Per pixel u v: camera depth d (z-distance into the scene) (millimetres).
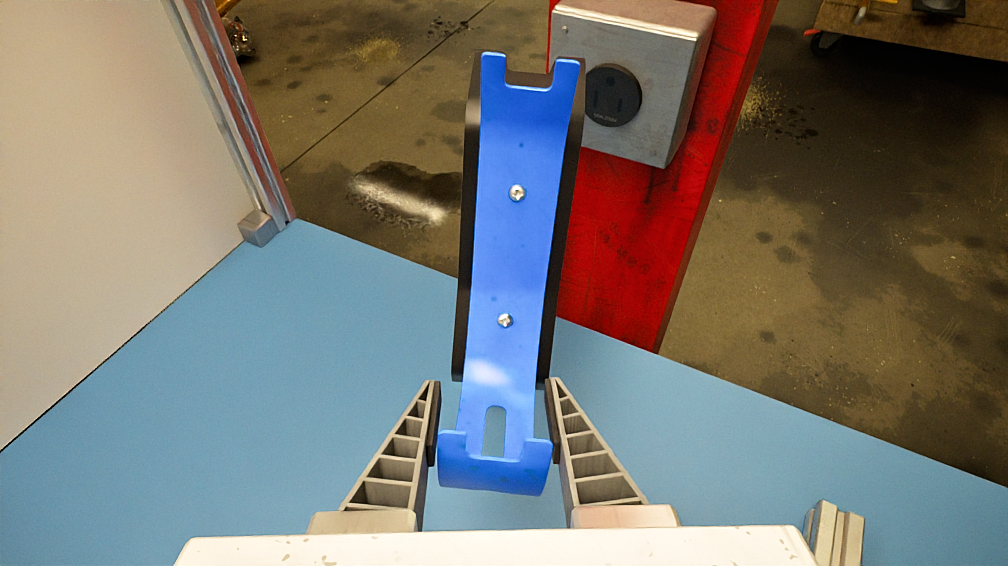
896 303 1466
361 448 483
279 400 516
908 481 455
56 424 505
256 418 504
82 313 512
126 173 505
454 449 175
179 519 447
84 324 518
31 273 463
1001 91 2110
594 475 166
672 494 452
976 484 453
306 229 666
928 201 1721
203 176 577
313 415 505
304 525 442
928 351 1367
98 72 457
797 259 1575
